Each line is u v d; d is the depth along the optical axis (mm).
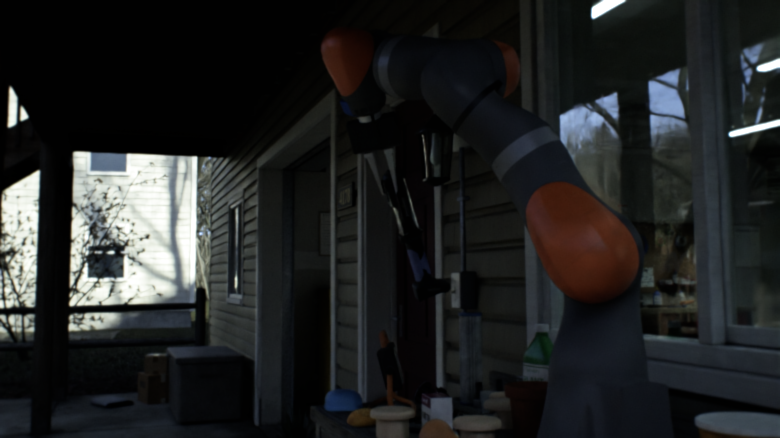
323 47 1861
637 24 4575
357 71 1844
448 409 1636
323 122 4989
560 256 1358
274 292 6946
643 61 5358
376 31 1903
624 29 4665
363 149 1971
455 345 2841
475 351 2196
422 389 2206
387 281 3892
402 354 3800
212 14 4508
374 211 3903
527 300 2288
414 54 1664
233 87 6139
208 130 7681
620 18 4466
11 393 8929
